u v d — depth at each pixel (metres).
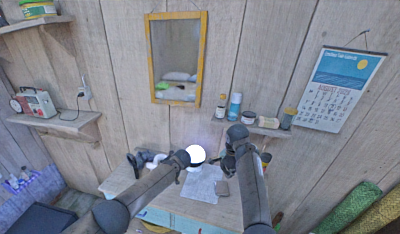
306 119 0.734
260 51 0.649
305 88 0.657
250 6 0.561
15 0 0.814
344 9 0.469
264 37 0.611
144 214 0.982
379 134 0.655
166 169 0.545
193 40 0.690
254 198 0.459
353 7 0.458
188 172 1.059
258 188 0.467
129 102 1.051
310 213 1.099
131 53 0.840
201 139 1.048
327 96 0.642
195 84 0.817
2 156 1.399
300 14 0.522
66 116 1.167
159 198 0.929
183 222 0.930
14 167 1.520
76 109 1.245
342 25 0.495
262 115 0.821
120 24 0.758
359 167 0.783
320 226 1.027
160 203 0.906
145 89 0.955
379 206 0.777
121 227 0.393
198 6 0.617
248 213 0.458
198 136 1.042
